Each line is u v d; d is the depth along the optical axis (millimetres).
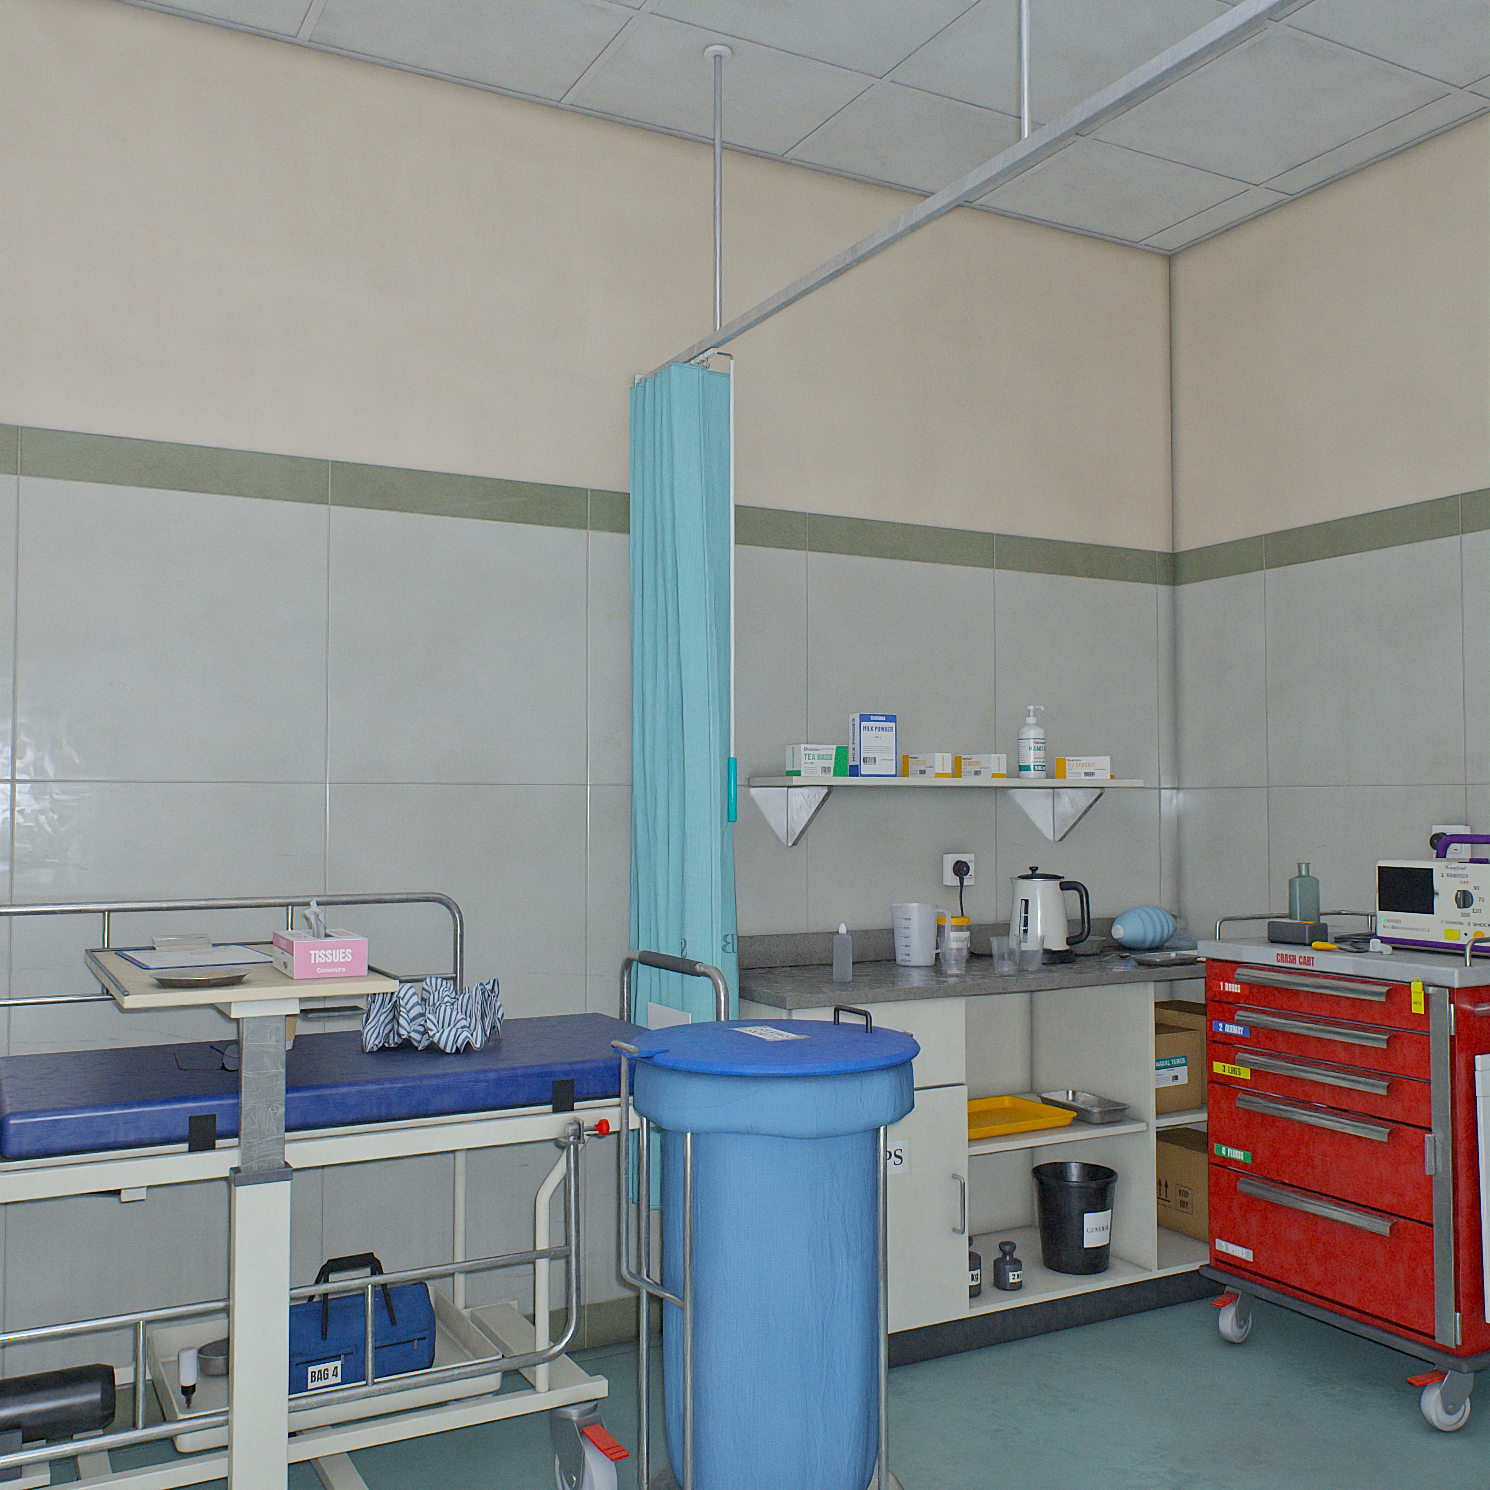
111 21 2983
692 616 3155
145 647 2969
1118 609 4230
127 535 2960
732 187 3668
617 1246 3419
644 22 3078
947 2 3002
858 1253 2224
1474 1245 2899
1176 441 4349
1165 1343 3398
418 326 3269
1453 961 3005
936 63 3249
